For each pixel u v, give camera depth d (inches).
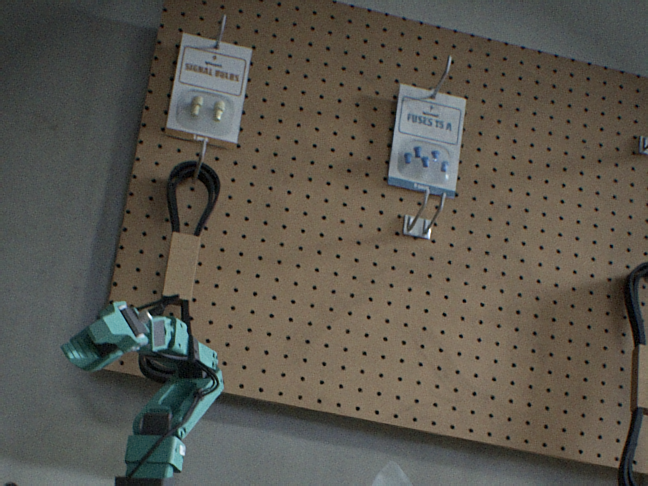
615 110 79.77
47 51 75.46
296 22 76.85
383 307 73.08
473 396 72.75
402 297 73.49
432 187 75.56
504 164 77.15
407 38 78.12
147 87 76.14
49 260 72.10
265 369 70.68
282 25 76.61
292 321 71.74
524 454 74.79
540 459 74.91
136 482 55.85
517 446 72.48
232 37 75.72
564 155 78.16
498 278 75.05
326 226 73.70
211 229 72.22
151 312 52.62
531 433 72.87
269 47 76.04
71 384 70.48
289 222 73.30
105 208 73.59
